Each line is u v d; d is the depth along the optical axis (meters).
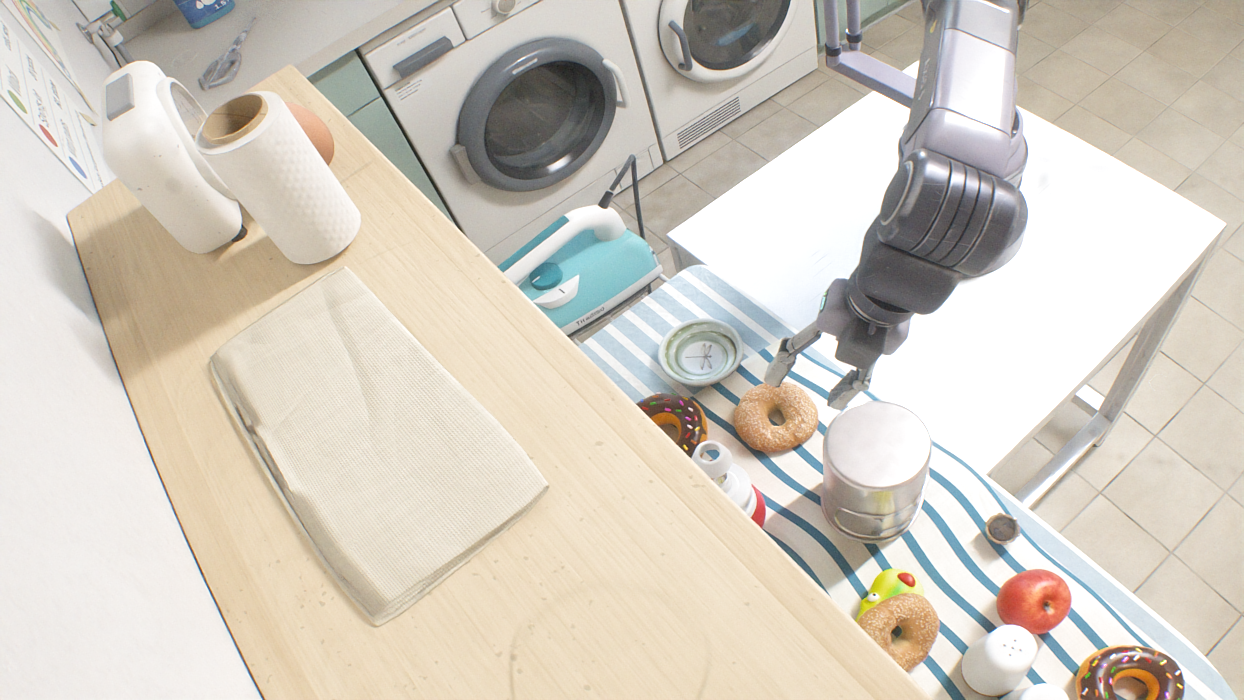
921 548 0.813
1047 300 1.071
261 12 1.736
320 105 0.548
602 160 2.265
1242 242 1.835
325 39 1.584
